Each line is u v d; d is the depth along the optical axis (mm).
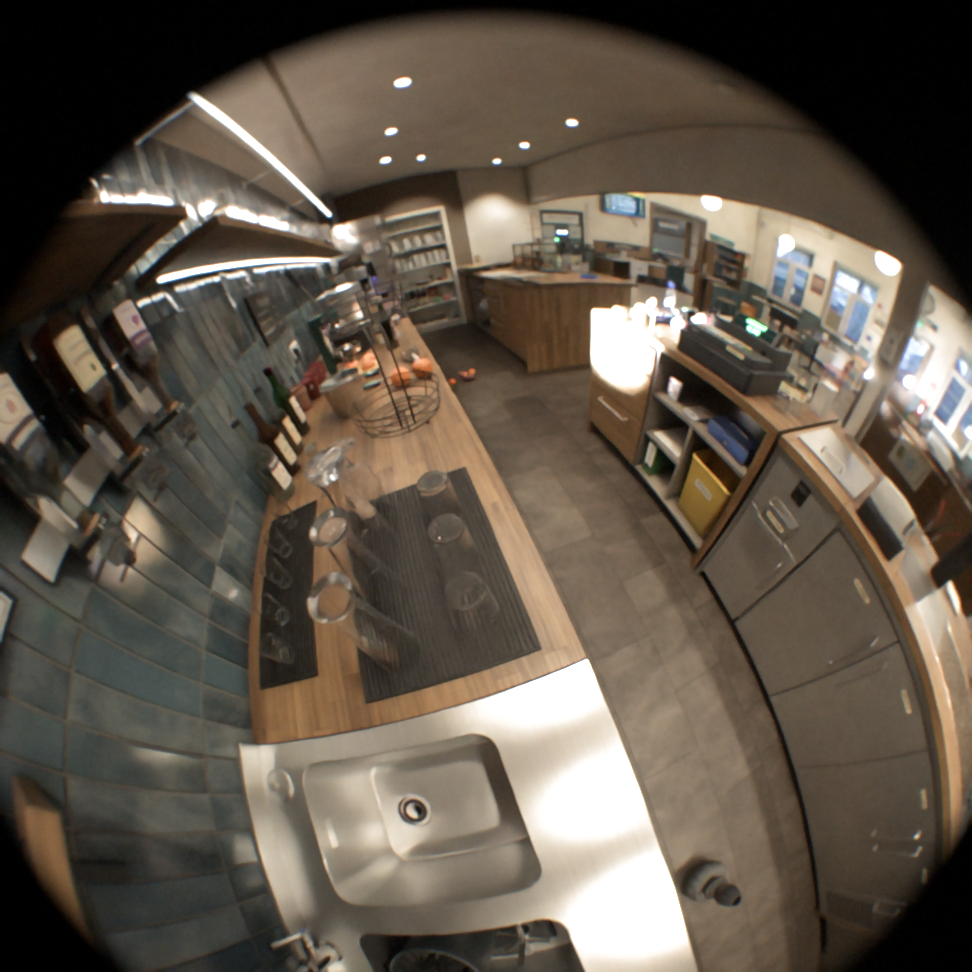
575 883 266
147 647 267
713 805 817
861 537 426
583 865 282
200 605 424
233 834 251
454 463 718
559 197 1871
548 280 1978
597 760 369
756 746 896
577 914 233
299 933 175
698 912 511
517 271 2483
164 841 128
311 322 773
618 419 1644
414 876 381
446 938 260
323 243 1085
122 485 246
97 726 125
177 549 389
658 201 2324
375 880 356
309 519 689
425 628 511
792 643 800
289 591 584
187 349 402
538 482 1871
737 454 949
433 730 425
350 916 243
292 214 1043
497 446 2101
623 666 1253
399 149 915
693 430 1133
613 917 217
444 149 1084
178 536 397
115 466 223
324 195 1438
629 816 312
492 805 540
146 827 116
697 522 1373
